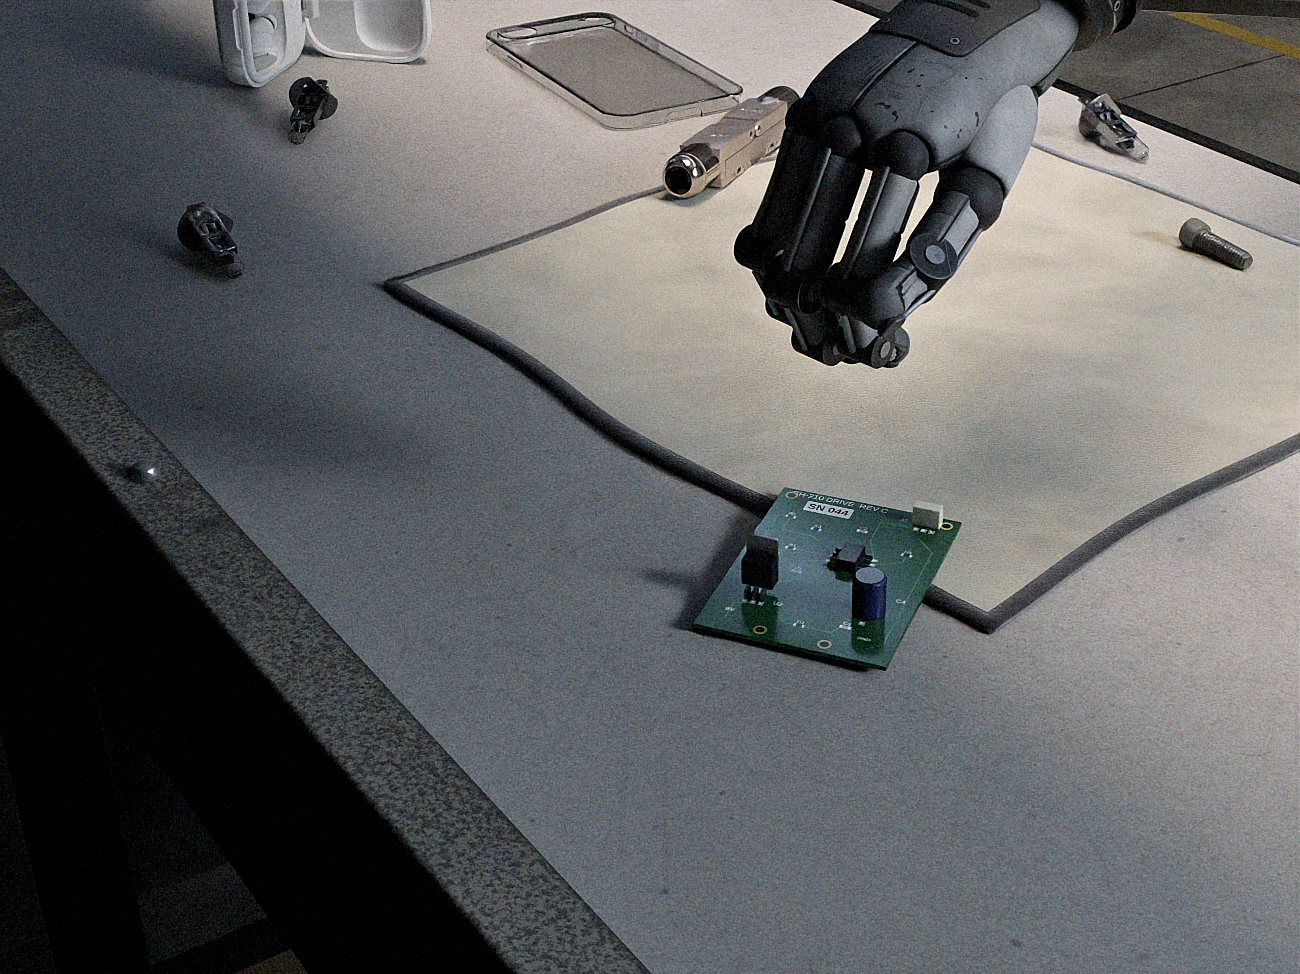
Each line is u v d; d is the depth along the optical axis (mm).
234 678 534
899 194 522
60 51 1060
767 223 548
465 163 910
